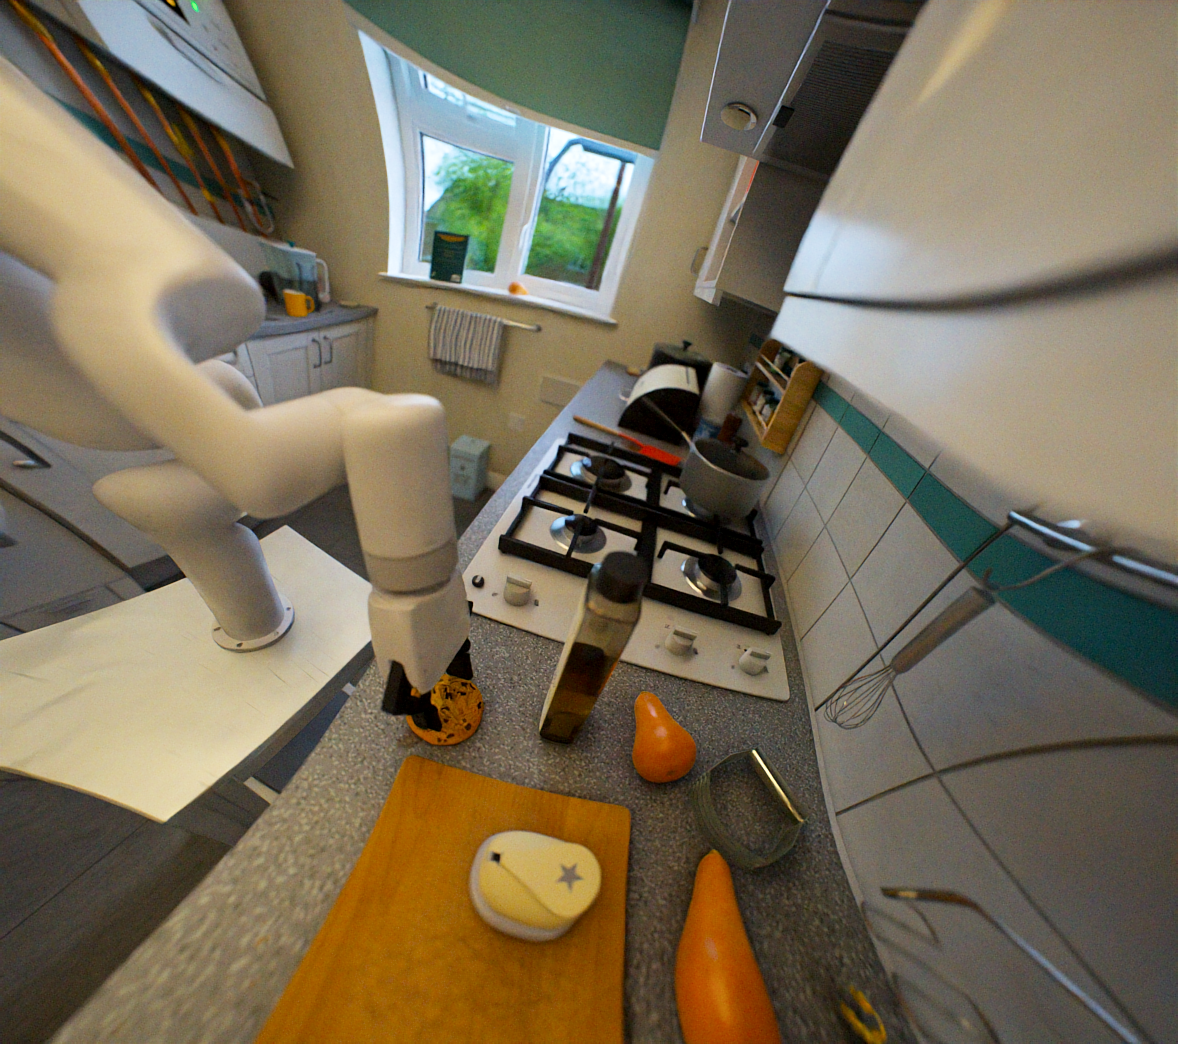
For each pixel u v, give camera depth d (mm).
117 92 1276
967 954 279
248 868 262
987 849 274
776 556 835
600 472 823
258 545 493
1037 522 273
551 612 557
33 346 314
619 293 1667
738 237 679
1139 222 66
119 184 220
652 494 869
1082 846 245
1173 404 56
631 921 286
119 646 493
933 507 410
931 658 351
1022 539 303
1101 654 251
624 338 1783
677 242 1492
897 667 331
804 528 753
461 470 2116
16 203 203
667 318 1695
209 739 432
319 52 1361
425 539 271
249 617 506
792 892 329
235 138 1425
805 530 747
